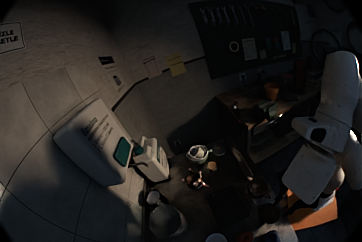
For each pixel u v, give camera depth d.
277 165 1.136
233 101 1.063
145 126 0.989
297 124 0.137
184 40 0.951
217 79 1.196
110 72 0.654
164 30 0.878
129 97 0.856
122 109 0.690
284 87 0.921
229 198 0.413
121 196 0.385
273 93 0.795
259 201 0.356
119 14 0.716
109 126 0.348
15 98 0.093
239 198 0.394
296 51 0.992
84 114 0.250
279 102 0.795
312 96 0.690
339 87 0.061
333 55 0.058
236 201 0.390
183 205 0.473
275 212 0.245
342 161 0.117
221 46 0.986
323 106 0.101
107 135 0.323
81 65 0.379
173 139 1.557
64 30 0.261
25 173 0.093
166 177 0.602
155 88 1.172
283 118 0.814
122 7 0.681
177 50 0.997
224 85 1.241
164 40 0.931
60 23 0.225
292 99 0.733
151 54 0.987
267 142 1.267
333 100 0.078
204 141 1.649
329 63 0.072
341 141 0.065
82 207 0.206
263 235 0.235
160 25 0.847
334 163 0.078
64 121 0.258
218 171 0.557
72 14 0.288
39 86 0.173
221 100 1.155
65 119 0.264
